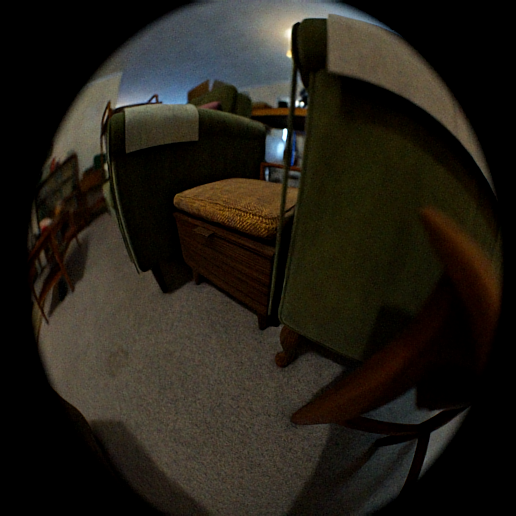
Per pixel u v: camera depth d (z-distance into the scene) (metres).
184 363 0.353
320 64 0.064
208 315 0.491
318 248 0.161
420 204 0.078
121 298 0.462
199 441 0.205
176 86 1.946
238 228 0.300
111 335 0.329
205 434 0.223
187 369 0.342
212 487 0.113
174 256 0.720
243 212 0.284
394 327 0.140
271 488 0.131
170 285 0.568
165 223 0.427
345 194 0.120
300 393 0.327
